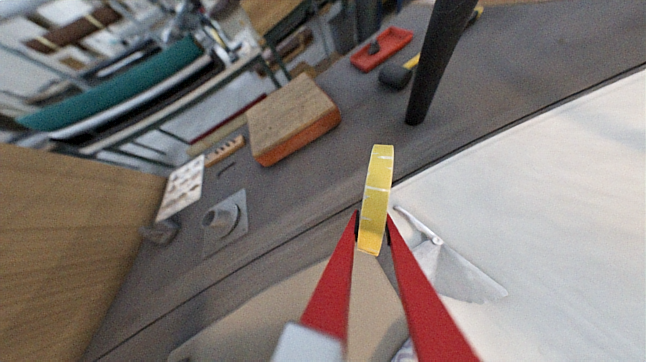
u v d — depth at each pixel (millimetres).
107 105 1324
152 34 3020
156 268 517
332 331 59
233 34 3018
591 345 211
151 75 1255
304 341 56
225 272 416
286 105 550
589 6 390
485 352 223
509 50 407
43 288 471
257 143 497
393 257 92
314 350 54
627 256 229
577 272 230
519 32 420
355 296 287
